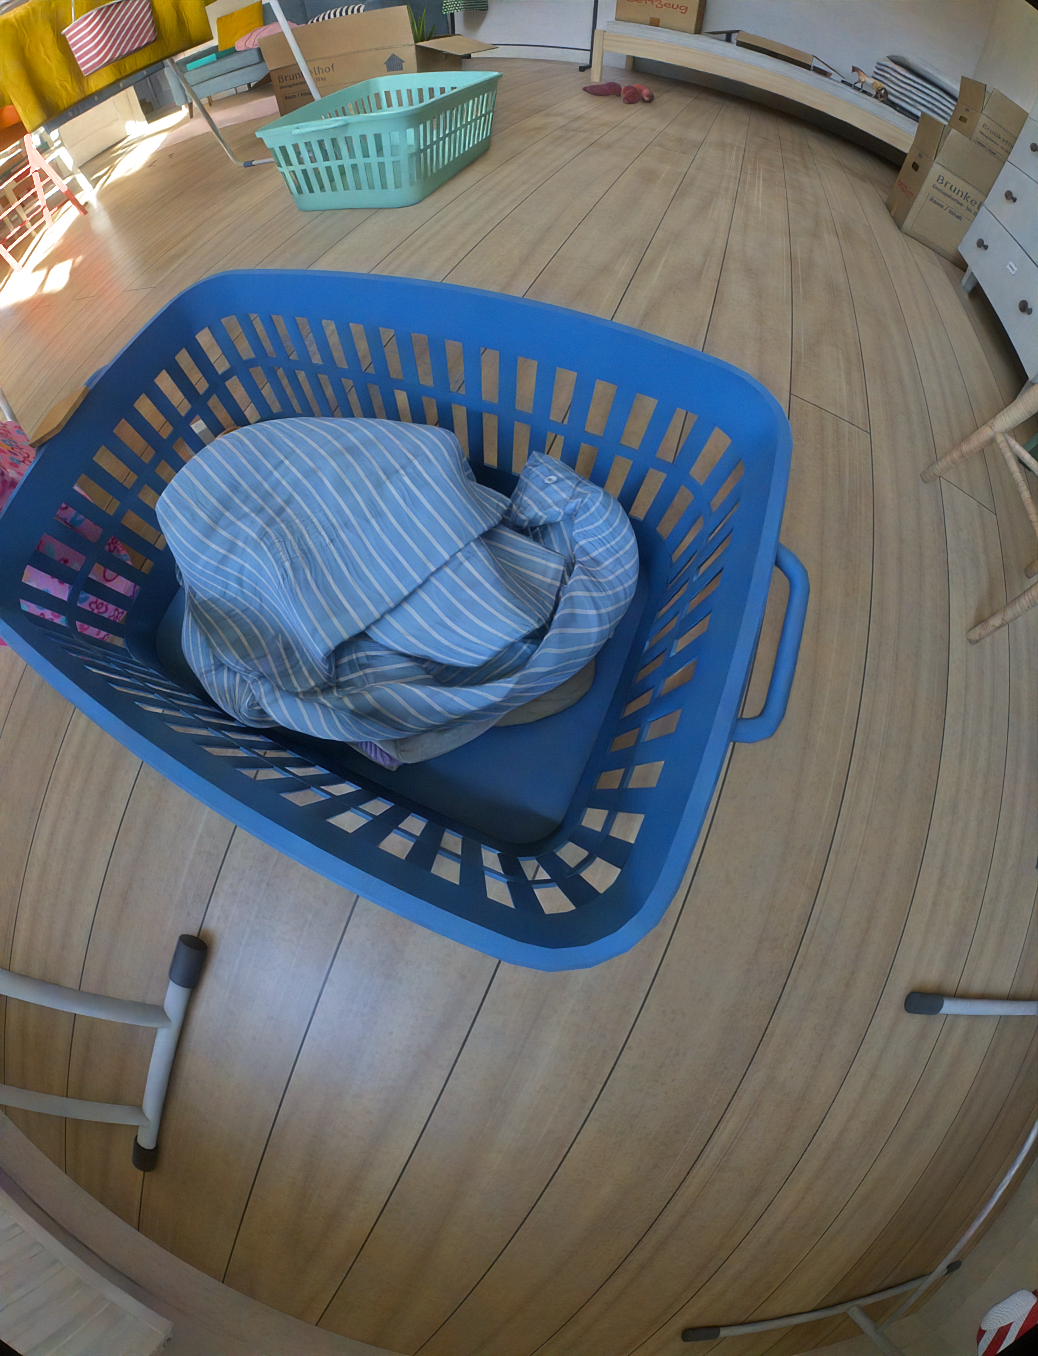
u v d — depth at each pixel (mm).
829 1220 289
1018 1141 260
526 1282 290
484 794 462
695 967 416
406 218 768
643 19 943
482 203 785
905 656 503
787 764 471
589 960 202
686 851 216
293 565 319
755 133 1145
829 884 434
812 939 418
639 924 207
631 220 766
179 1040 383
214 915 428
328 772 418
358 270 706
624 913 217
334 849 225
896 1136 324
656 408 360
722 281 703
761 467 301
